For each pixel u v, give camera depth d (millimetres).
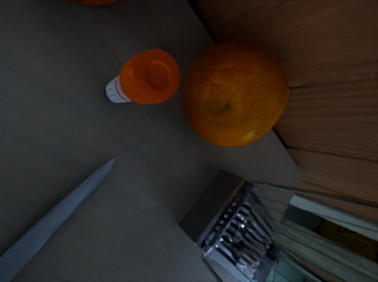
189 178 169
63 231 122
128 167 139
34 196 112
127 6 126
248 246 187
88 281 134
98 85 122
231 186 163
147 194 150
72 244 126
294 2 113
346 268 1102
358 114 149
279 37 136
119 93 84
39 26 104
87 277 134
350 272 1082
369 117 145
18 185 108
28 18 101
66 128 116
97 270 137
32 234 107
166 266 168
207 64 110
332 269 1137
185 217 168
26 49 102
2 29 97
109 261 140
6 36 98
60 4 108
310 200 351
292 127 212
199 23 155
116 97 95
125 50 128
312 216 2062
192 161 168
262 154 218
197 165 172
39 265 118
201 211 162
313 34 121
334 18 108
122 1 124
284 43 138
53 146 114
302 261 1699
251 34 148
